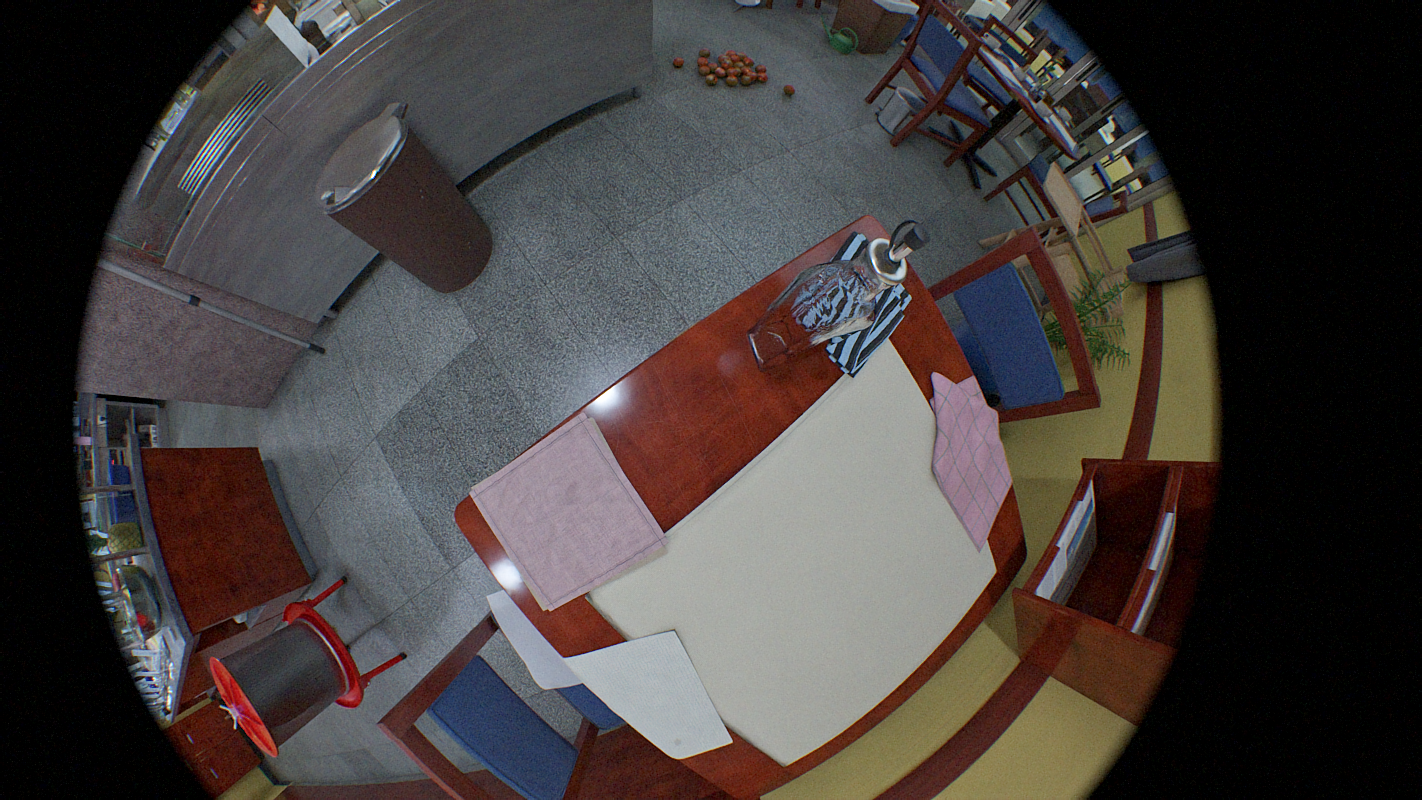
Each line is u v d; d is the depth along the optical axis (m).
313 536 1.191
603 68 0.959
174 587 0.345
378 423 1.210
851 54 1.300
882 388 0.456
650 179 1.244
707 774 0.440
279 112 0.319
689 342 0.465
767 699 0.441
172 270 0.304
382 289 1.230
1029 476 0.694
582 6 0.615
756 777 0.438
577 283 1.228
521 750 0.491
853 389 0.455
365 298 1.229
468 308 1.225
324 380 1.217
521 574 0.453
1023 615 0.322
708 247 1.233
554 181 1.244
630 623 0.448
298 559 1.072
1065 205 0.513
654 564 0.447
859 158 1.256
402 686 1.166
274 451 1.204
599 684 0.446
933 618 0.444
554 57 0.798
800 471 0.451
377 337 1.222
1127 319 0.471
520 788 0.405
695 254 1.232
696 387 0.463
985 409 0.447
